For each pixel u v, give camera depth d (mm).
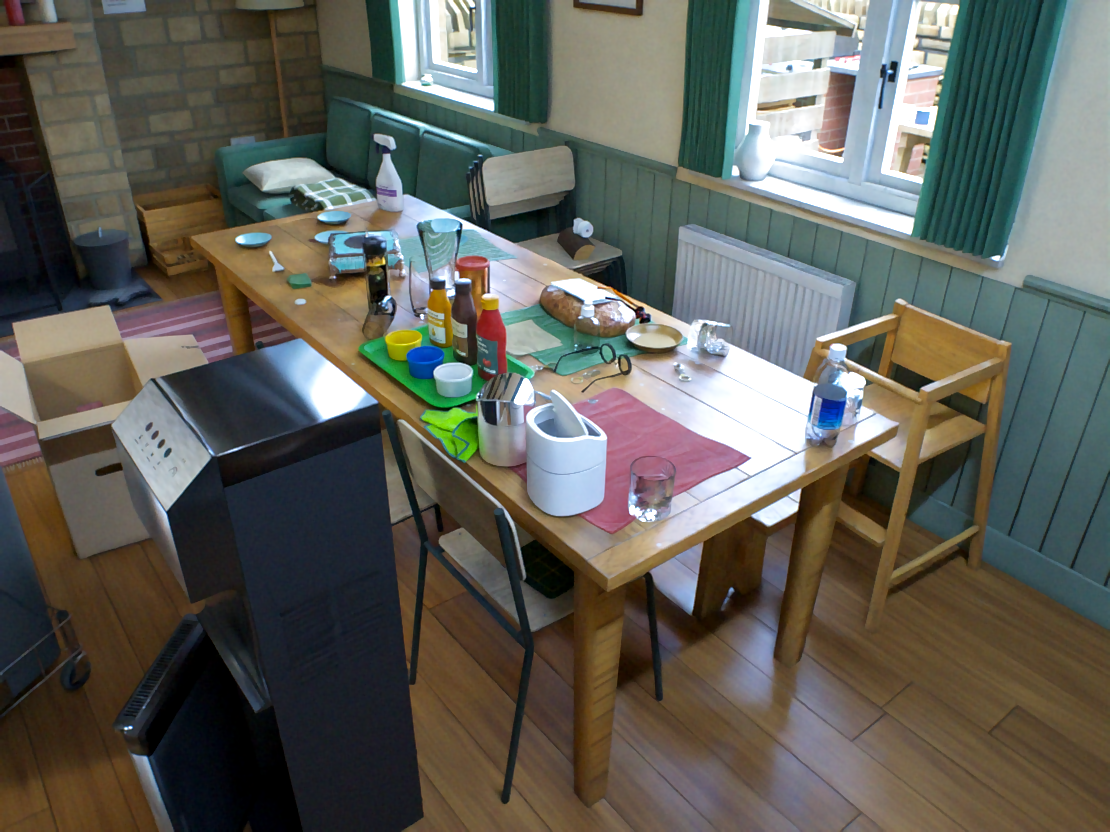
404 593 2540
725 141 2895
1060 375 2330
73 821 1882
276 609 1416
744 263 2981
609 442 1833
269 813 1898
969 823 1903
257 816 1891
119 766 2008
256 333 4060
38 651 2070
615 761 2043
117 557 2661
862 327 2453
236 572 1338
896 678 2271
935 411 2488
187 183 5159
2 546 1909
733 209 3078
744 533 2400
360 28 4838
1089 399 2287
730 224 3110
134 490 1431
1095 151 2098
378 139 3103
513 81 3722
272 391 1400
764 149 2939
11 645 1989
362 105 4607
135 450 1345
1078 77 2077
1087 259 2191
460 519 1795
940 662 2320
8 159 4474
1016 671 2292
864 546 2748
